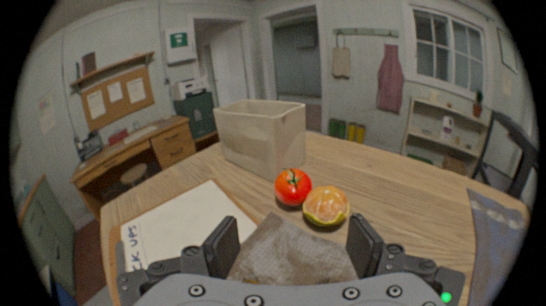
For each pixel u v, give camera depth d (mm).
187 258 61
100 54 867
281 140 317
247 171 412
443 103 1148
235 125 354
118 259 161
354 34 1532
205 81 1739
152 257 191
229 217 106
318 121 3247
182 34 1485
